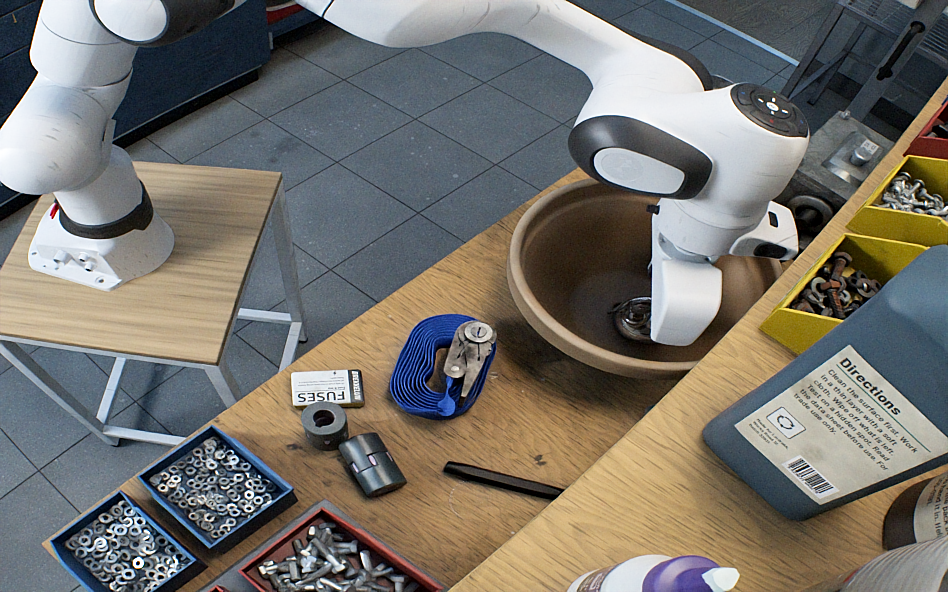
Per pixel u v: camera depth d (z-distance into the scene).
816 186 0.888
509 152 2.193
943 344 0.236
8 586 1.349
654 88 0.587
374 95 2.284
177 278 1.051
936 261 0.253
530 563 0.360
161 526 0.673
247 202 1.140
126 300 1.022
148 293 1.033
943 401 0.248
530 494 0.738
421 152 2.160
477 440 0.777
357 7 0.515
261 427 0.761
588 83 2.418
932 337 0.238
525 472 0.761
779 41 2.738
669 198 0.605
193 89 2.015
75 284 1.028
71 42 0.613
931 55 1.526
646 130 0.561
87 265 1.004
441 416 0.766
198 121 2.160
